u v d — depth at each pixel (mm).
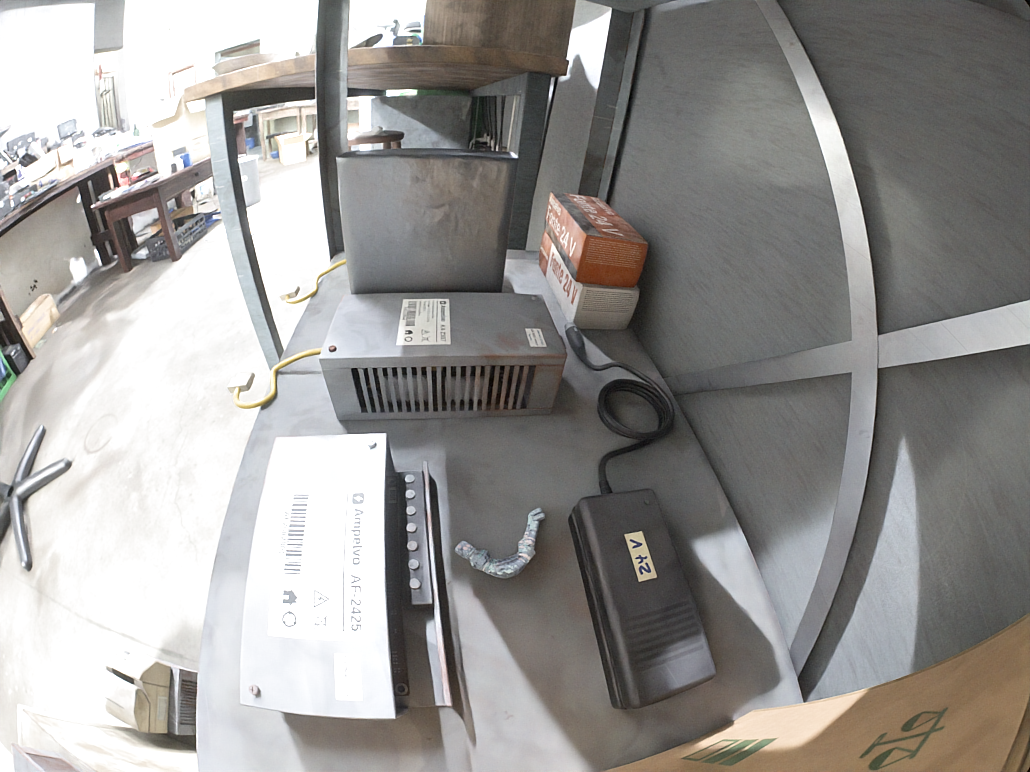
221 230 1903
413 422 280
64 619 303
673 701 146
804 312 194
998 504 51
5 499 346
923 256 97
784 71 149
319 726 120
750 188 224
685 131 287
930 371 101
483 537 219
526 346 258
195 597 516
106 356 960
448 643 169
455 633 173
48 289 1069
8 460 466
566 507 241
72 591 367
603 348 378
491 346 254
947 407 90
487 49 391
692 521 238
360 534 168
